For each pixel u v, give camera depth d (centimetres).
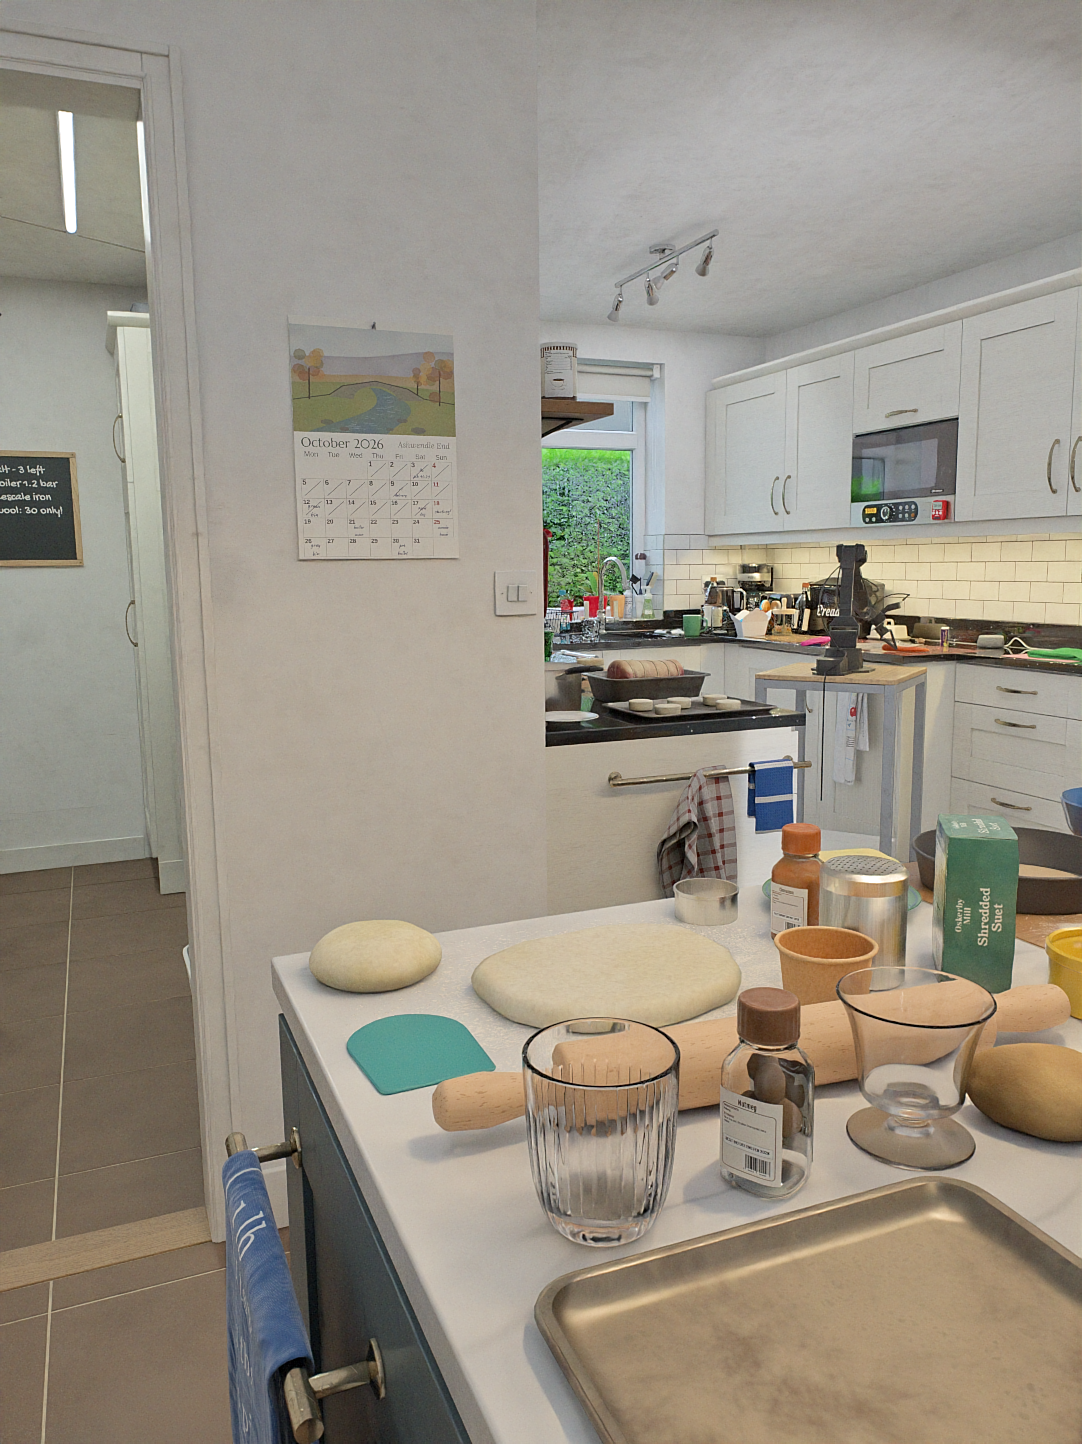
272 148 182.8
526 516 209.1
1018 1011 73.4
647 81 259.2
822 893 85.8
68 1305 185.8
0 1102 257.0
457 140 194.7
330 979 85.1
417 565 201.9
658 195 339.9
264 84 181.1
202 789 190.8
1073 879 100.5
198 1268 195.2
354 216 189.5
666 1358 45.8
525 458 207.5
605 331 525.1
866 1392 43.8
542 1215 56.2
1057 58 249.8
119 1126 245.2
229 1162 81.8
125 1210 213.1
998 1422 42.2
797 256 410.0
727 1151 58.1
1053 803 365.3
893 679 348.6
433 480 200.4
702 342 546.3
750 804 240.3
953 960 84.2
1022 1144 62.4
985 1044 71.4
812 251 403.6
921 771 389.1
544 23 230.7
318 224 187.3
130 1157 232.3
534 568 211.2
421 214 193.9
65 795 456.9
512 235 200.9
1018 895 102.2
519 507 208.3
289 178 184.5
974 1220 54.6
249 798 195.4
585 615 525.8
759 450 510.8
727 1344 46.6
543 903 221.4
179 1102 255.9
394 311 194.3
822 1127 64.6
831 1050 67.6
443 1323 48.4
